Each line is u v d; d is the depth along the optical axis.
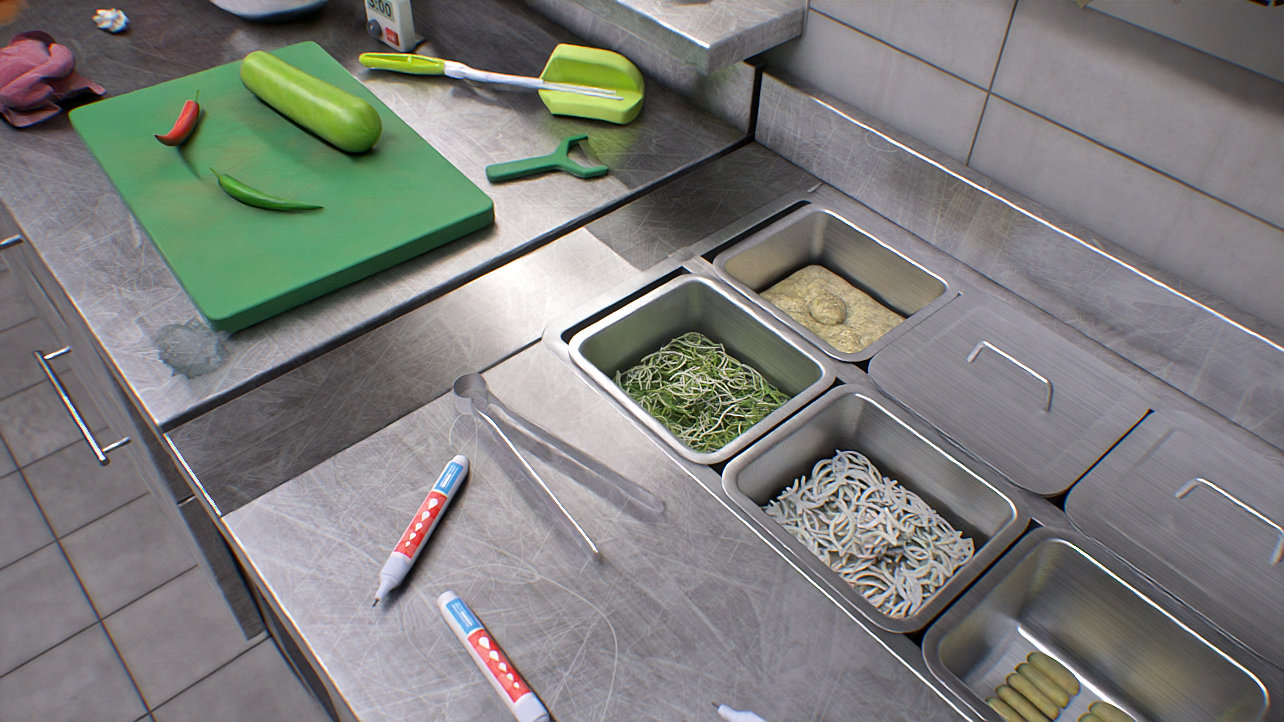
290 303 0.814
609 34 1.126
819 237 0.950
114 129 0.972
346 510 0.673
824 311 0.890
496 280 0.851
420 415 0.737
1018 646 0.717
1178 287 0.741
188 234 0.855
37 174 0.948
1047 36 0.745
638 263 0.872
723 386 0.849
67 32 1.155
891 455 0.761
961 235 0.868
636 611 0.623
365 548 0.652
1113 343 0.800
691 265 0.871
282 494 0.682
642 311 0.827
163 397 0.744
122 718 1.432
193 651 1.510
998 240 0.840
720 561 0.651
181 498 1.133
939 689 0.589
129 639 1.522
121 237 0.882
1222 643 0.612
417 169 0.935
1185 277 0.749
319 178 0.920
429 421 0.733
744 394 0.820
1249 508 0.652
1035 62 0.762
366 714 0.570
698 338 0.892
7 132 1.000
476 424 0.732
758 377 0.835
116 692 1.460
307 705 1.453
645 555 0.653
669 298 0.844
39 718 1.429
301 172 0.926
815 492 0.748
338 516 0.670
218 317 0.780
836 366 0.784
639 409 0.742
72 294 0.826
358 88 1.040
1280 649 0.606
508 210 0.924
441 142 1.005
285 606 0.619
